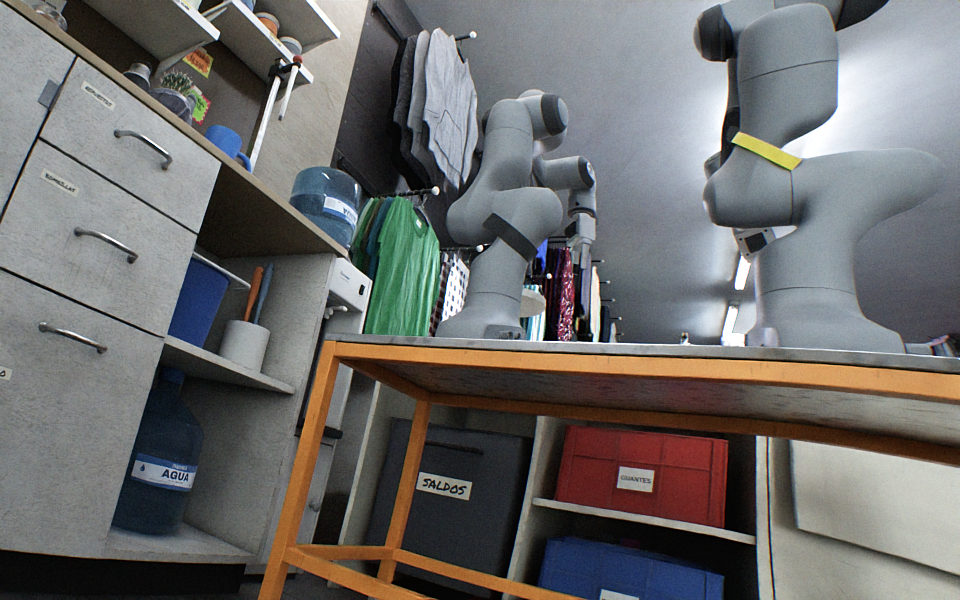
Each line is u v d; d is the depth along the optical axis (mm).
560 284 3428
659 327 5759
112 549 887
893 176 592
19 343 761
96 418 855
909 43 1974
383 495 1497
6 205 754
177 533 1181
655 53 2376
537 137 1173
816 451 816
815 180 635
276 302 1439
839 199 610
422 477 1443
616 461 1125
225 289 1235
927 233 2970
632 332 6172
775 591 810
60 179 810
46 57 784
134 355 913
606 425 1743
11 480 742
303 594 1296
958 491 730
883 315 3996
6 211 746
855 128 2373
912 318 3939
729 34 732
